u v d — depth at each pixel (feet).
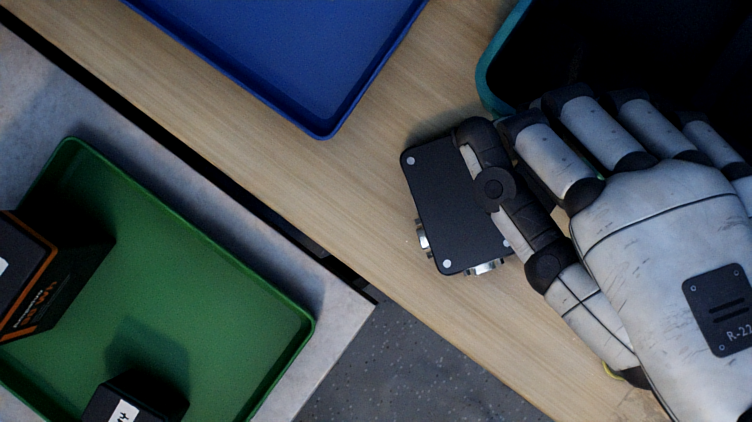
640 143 1.871
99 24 2.687
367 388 5.696
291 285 2.848
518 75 2.331
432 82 2.580
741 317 1.664
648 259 1.686
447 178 2.500
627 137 1.814
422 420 5.663
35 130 2.928
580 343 2.557
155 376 2.897
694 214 1.714
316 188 2.629
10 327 2.584
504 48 2.336
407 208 2.600
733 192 1.762
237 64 2.626
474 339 2.592
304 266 2.841
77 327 2.921
